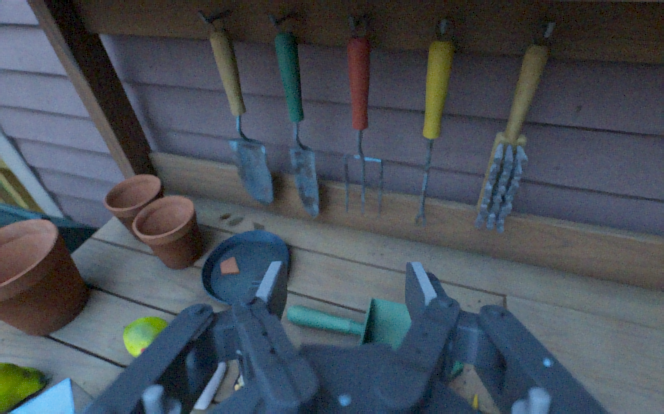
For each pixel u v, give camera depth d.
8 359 0.555
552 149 0.552
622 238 0.542
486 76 0.517
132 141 0.757
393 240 0.698
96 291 0.645
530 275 0.618
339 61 0.577
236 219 0.765
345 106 0.629
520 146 0.468
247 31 0.526
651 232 0.580
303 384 0.084
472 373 0.500
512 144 0.471
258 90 0.655
